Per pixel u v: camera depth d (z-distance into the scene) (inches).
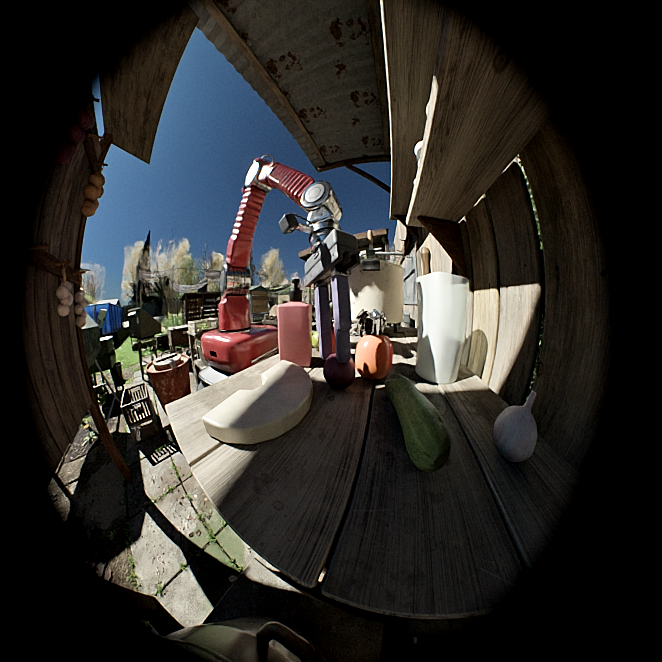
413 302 41.57
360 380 11.17
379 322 15.84
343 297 9.01
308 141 29.20
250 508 2.40
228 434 4.67
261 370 12.95
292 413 6.34
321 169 41.34
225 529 10.47
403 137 9.43
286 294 709.36
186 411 5.65
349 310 9.17
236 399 6.63
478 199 5.11
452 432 4.09
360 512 2.48
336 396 9.26
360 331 17.86
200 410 6.22
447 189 6.64
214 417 4.93
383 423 6.37
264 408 6.31
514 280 3.36
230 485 2.94
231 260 19.49
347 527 2.07
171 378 28.14
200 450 3.80
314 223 9.88
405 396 5.92
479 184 3.79
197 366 51.38
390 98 4.80
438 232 11.75
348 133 25.98
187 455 3.22
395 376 7.86
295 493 3.26
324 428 6.51
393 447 4.76
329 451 5.12
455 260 11.23
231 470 3.55
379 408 7.61
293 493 3.25
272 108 16.25
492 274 6.07
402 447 4.60
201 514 10.77
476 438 2.90
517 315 3.31
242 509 2.28
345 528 2.07
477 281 8.79
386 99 11.64
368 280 24.49
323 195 9.32
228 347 17.74
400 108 5.51
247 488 3.07
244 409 5.99
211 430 4.63
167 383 26.74
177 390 30.15
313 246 10.10
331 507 2.77
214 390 8.63
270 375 9.79
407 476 3.22
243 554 7.27
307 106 17.17
